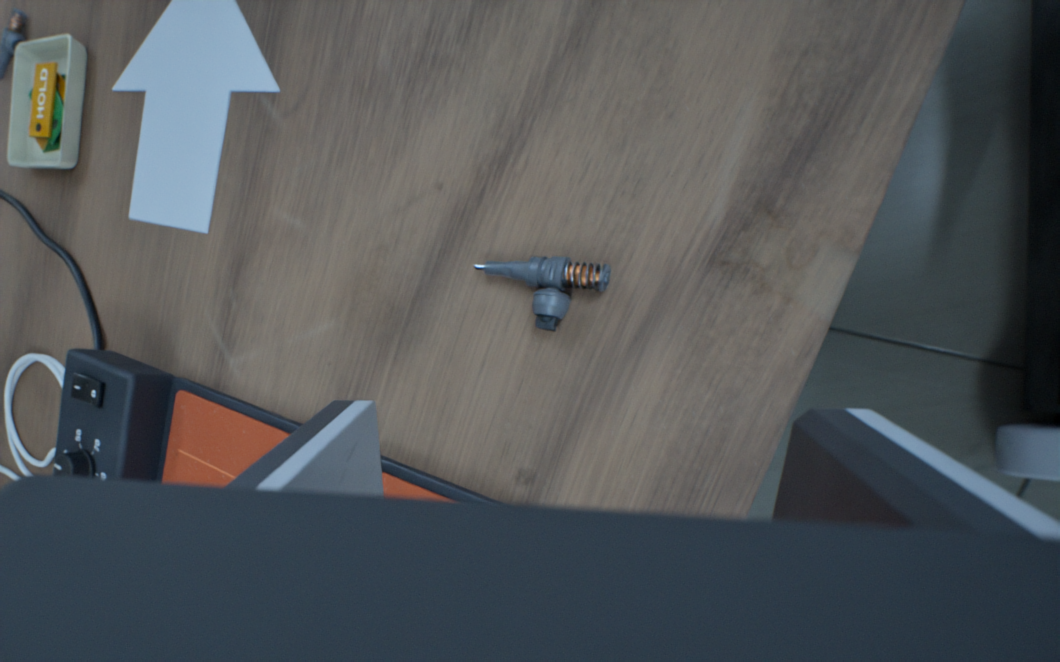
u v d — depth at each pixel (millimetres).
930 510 57
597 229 220
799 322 189
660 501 214
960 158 698
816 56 182
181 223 338
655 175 208
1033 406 612
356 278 278
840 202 181
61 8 389
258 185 307
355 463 97
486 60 238
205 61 320
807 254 186
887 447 71
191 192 332
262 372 313
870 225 178
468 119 243
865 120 177
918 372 732
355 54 270
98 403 332
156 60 340
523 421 240
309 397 298
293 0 287
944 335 717
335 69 277
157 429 343
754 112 191
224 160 318
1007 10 667
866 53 175
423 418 264
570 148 223
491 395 246
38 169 415
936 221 713
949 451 721
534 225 232
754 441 198
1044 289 584
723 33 194
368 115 269
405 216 262
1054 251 563
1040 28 590
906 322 735
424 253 258
